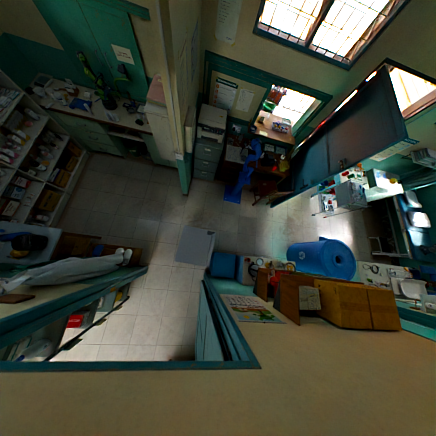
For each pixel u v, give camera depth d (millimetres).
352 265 2093
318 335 744
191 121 1296
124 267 1948
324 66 1461
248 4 1157
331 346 657
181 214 2633
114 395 336
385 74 1356
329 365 529
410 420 364
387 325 904
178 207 2656
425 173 2600
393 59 1354
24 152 1650
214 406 339
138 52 1508
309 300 955
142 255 2325
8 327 561
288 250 2820
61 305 787
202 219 2689
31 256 1431
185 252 1669
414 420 366
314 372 486
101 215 2357
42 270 875
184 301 2274
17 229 1465
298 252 2517
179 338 2133
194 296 2321
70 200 2322
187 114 1308
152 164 2776
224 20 1250
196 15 1075
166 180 2748
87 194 2398
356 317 875
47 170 1947
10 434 252
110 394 337
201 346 1409
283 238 2933
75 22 1351
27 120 1751
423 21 1134
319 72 1511
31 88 1731
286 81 1588
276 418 330
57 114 1858
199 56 1484
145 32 1381
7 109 1463
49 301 738
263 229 2894
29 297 731
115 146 2352
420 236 2775
